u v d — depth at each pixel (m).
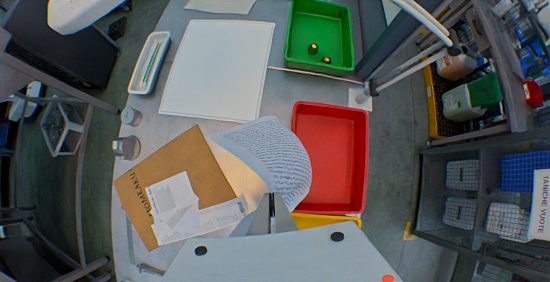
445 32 0.175
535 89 0.574
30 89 0.930
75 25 0.086
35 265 0.585
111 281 1.010
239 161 0.416
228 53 0.449
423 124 1.429
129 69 1.316
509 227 0.464
